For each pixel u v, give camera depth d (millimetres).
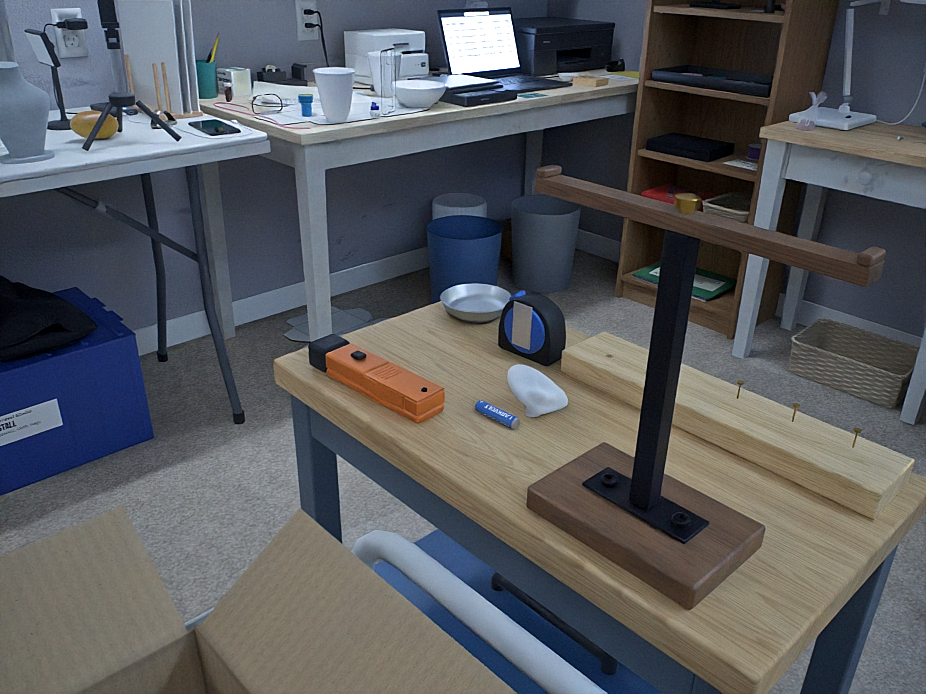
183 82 1920
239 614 469
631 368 728
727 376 2366
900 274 2428
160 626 472
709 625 483
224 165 2402
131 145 1678
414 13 2687
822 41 2330
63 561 471
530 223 2794
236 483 1854
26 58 1946
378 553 525
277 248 2630
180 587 1551
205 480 1862
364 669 416
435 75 2618
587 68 2815
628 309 2794
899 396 2213
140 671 461
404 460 657
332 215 2737
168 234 2354
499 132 2287
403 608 428
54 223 2123
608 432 676
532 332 769
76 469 1890
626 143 3021
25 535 1676
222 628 467
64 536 479
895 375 2162
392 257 2979
